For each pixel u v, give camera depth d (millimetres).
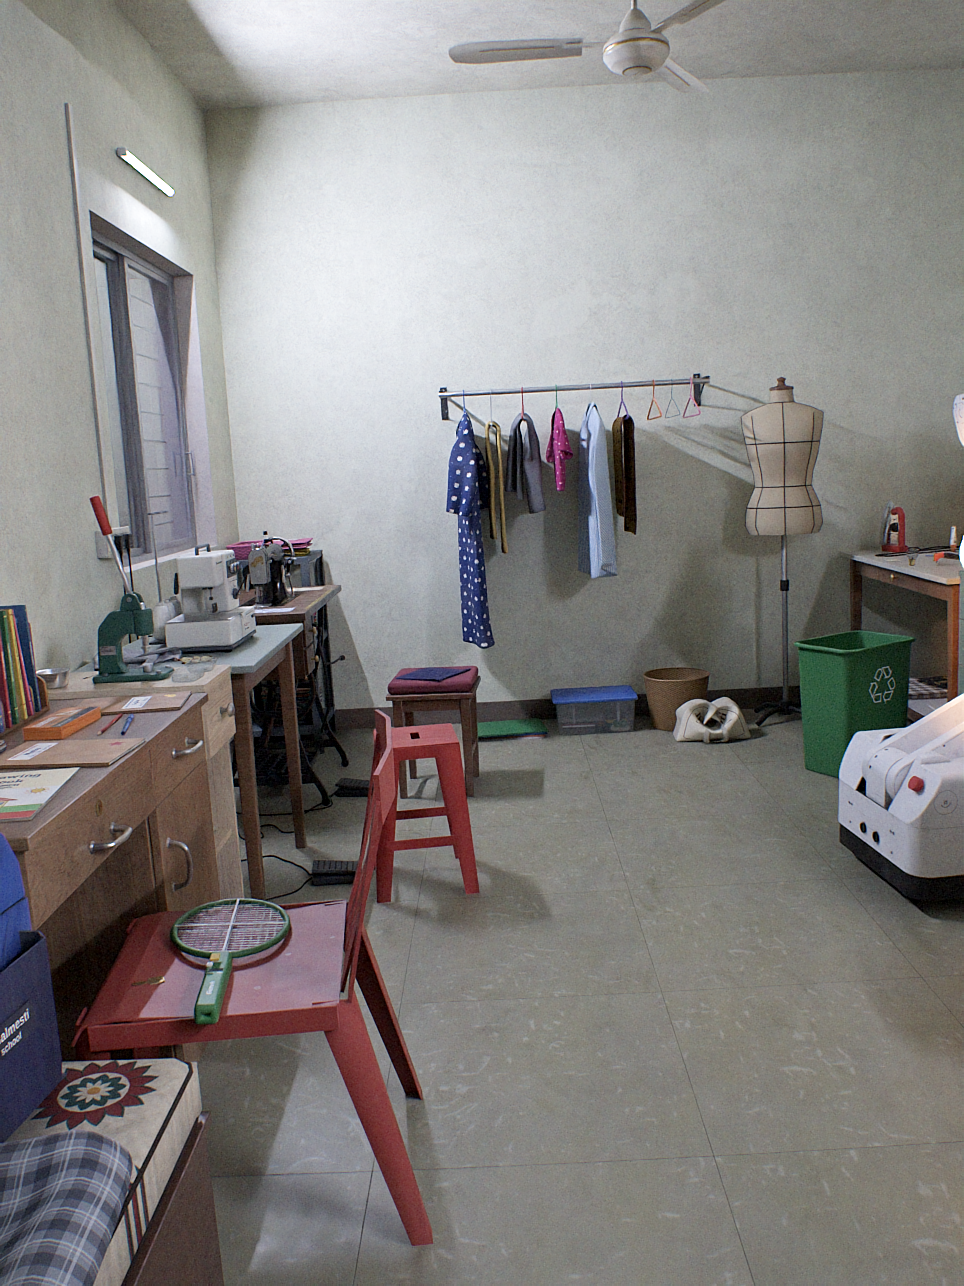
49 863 1601
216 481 4727
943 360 4932
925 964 2536
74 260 3187
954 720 3054
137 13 3742
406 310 4924
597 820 3702
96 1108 1337
